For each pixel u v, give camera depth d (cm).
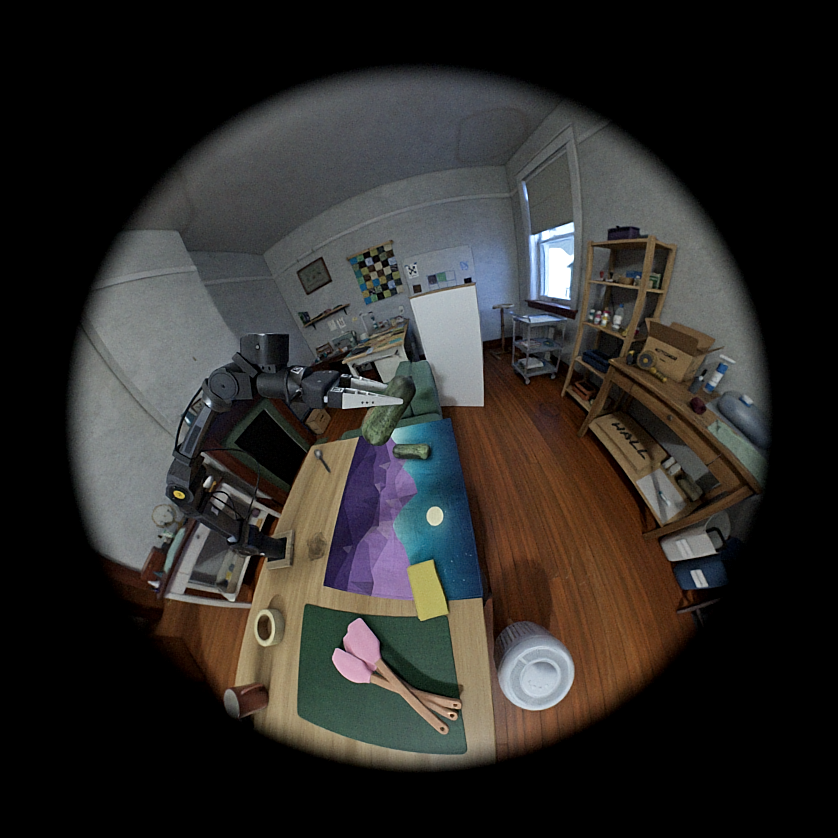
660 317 44.6
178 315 53.3
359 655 16.1
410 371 104.5
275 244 141.0
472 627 19.5
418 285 208.2
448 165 89.4
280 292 192.8
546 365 174.2
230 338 104.0
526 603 51.2
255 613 22.2
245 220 71.4
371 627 22.1
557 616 40.3
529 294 185.7
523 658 22.3
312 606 25.8
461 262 184.1
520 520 85.9
